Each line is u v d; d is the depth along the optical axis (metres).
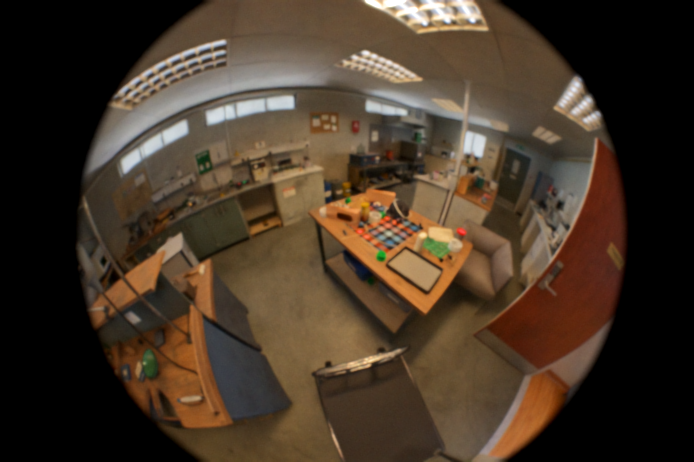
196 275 0.811
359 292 1.483
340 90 2.413
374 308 1.339
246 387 0.444
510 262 1.021
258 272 1.866
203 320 0.507
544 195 2.076
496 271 1.133
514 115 1.180
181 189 1.547
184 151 1.313
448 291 1.637
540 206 2.008
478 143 3.856
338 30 0.489
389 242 1.078
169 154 1.119
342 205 1.512
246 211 2.620
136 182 0.744
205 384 0.213
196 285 0.696
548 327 0.392
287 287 1.719
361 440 0.370
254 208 2.706
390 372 0.803
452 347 1.084
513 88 0.539
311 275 1.883
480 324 1.207
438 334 1.229
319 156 3.040
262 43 0.460
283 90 1.826
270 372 0.864
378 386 0.723
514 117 1.261
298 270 1.938
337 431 0.433
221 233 1.967
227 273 1.790
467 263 1.365
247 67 0.767
